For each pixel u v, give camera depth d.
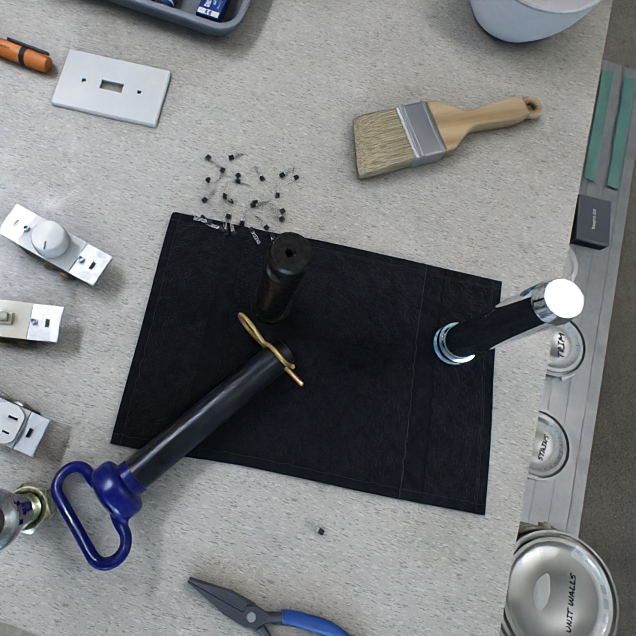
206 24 0.526
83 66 0.531
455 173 0.533
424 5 0.583
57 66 0.534
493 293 0.499
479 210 0.524
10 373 0.456
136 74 0.532
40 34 0.543
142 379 0.458
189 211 0.504
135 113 0.521
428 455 0.457
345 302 0.487
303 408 0.461
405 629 0.426
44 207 0.496
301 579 0.430
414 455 0.457
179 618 0.417
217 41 0.554
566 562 0.664
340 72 0.554
